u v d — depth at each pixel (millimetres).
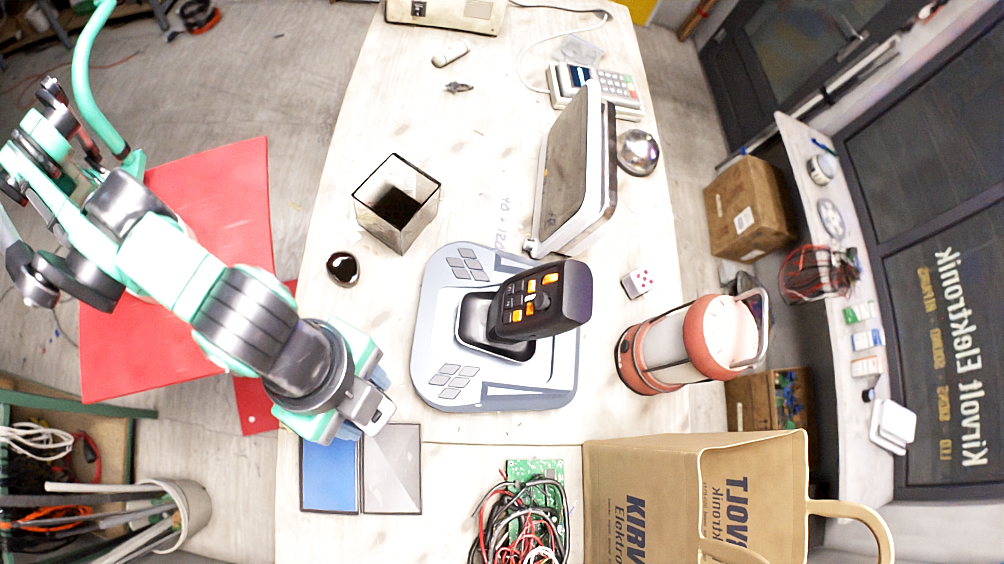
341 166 531
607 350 540
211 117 1478
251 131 1504
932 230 974
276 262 1386
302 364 188
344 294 484
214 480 1120
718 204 1812
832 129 1410
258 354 151
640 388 509
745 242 1665
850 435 1013
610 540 395
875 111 1188
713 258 1839
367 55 598
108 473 858
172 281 143
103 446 877
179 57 1524
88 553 560
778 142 1636
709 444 315
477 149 586
